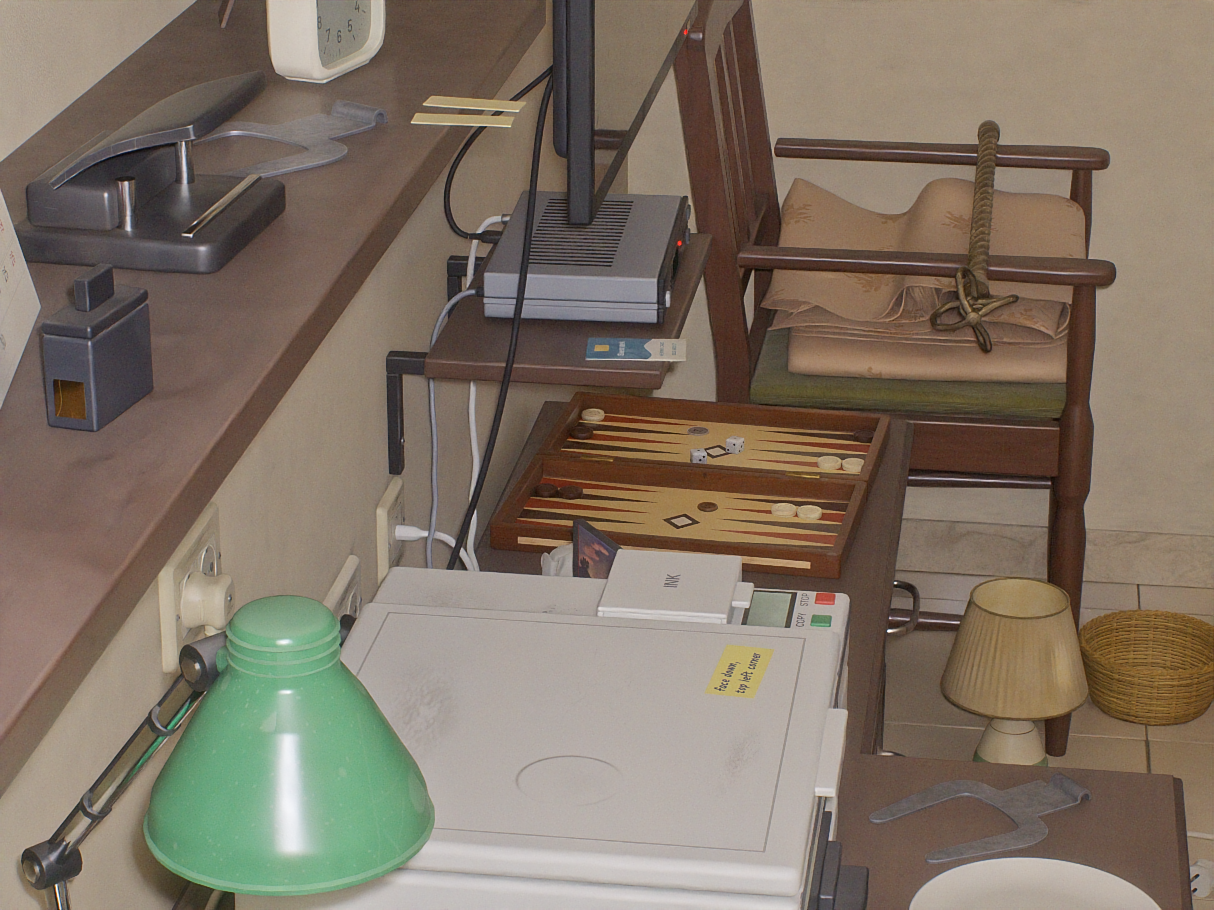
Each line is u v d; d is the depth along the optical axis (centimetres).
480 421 310.6
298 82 174.6
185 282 139.6
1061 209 393.0
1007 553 429.4
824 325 367.8
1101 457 423.2
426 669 191.8
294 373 132.8
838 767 180.3
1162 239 410.4
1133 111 404.6
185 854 125.8
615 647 195.0
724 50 409.5
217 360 129.5
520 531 298.8
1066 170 408.8
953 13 403.2
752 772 178.7
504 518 301.0
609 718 185.3
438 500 289.7
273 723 125.1
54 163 158.4
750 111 402.6
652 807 174.5
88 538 111.1
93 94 171.9
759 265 359.7
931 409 366.8
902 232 395.0
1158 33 400.2
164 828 126.8
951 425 364.1
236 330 133.2
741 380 367.1
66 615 104.6
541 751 181.1
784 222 390.7
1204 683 383.7
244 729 125.2
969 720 387.7
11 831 167.4
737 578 206.1
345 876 125.3
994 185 411.0
